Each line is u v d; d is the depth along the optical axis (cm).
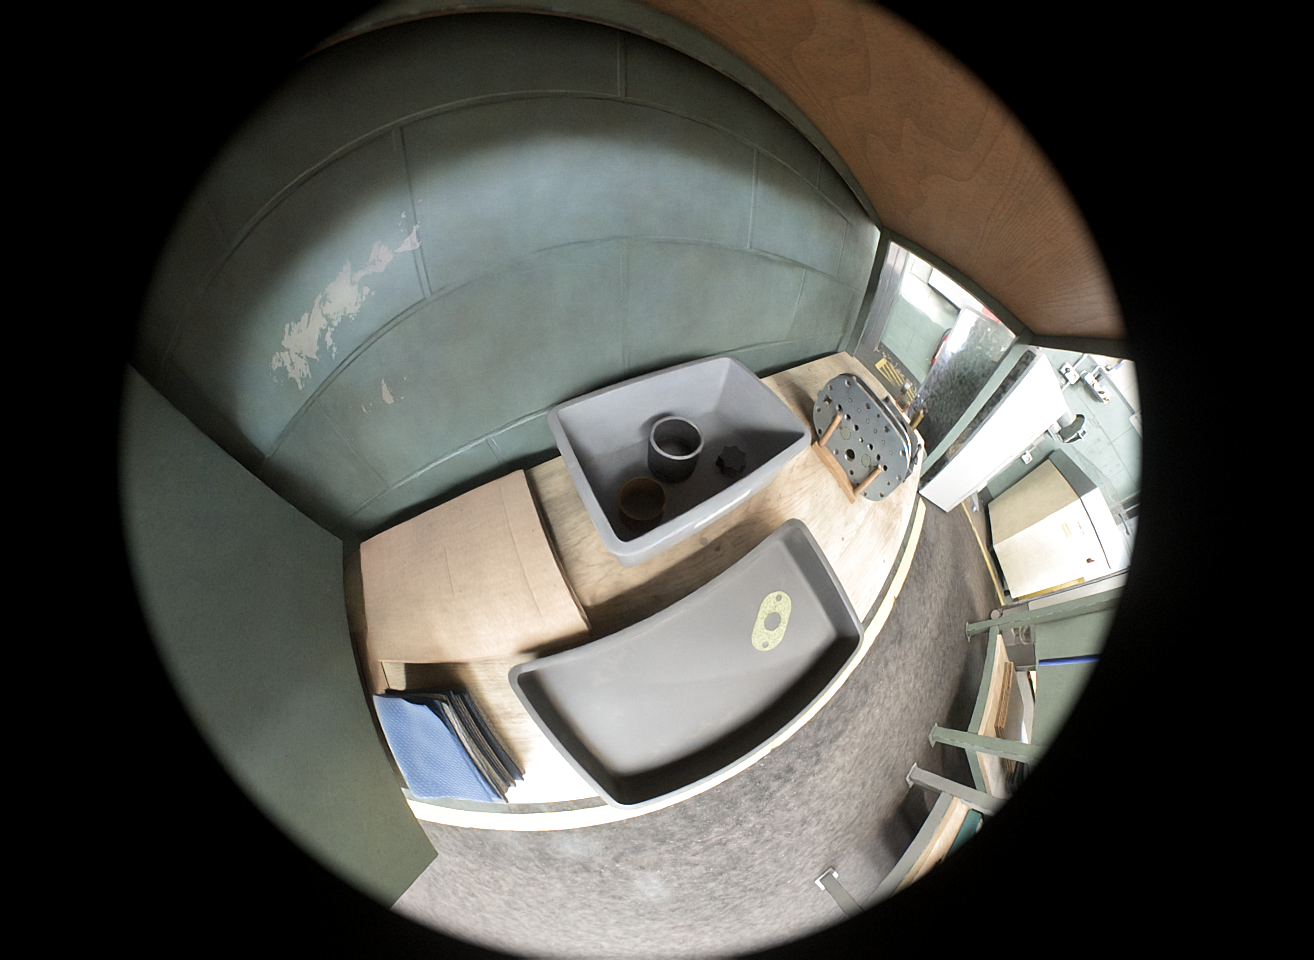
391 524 37.0
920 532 42.3
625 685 21.7
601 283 29.2
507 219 16.1
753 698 18.1
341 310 9.4
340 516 24.8
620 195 18.7
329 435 16.7
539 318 29.2
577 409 32.7
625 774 10.7
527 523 31.7
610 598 29.6
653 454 36.3
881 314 100.5
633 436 42.3
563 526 35.4
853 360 69.5
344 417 17.9
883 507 33.3
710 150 13.0
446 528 30.3
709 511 23.8
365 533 32.6
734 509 36.5
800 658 20.5
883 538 29.3
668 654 24.4
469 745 7.7
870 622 31.6
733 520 35.5
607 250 25.4
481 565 27.8
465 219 13.2
